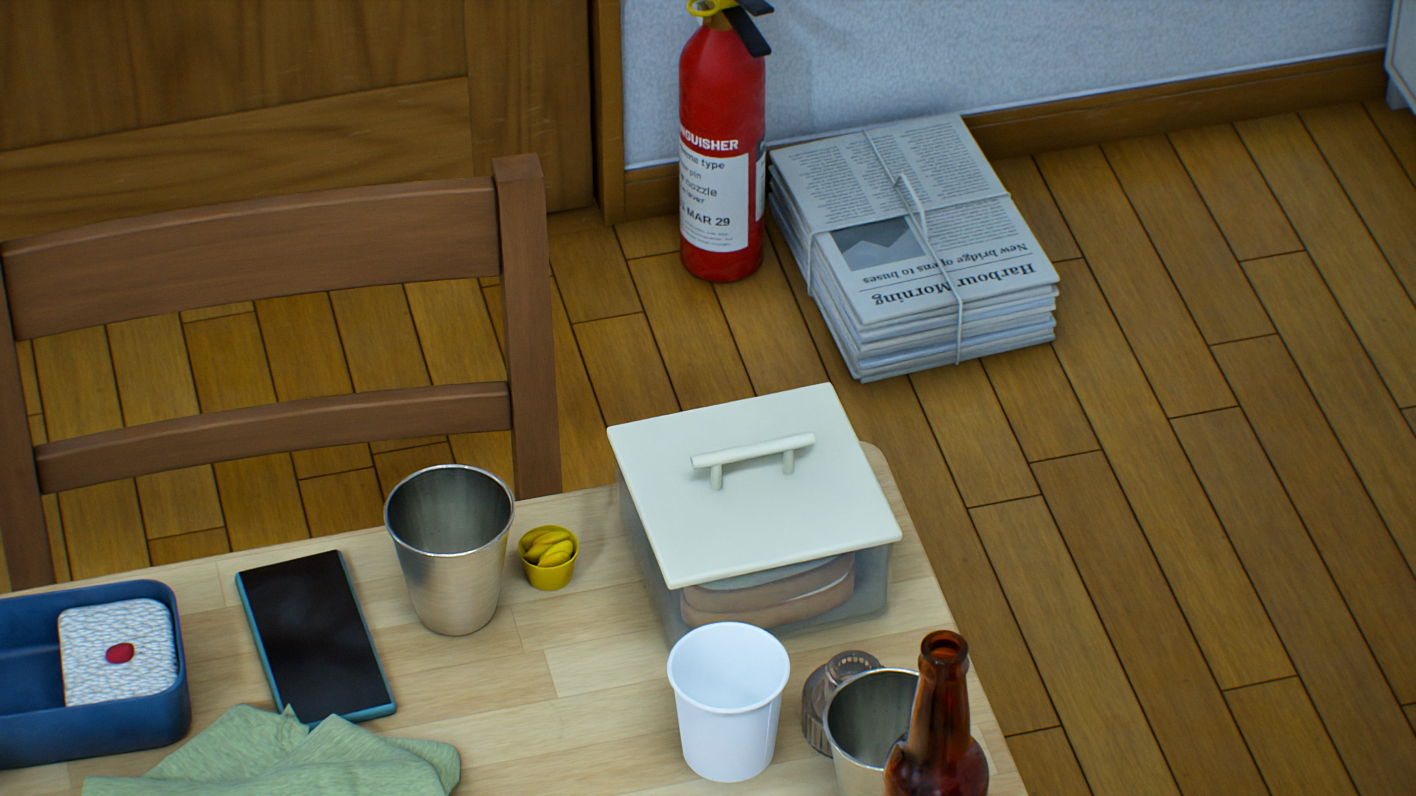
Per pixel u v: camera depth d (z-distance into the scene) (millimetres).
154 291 2440
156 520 3327
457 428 2556
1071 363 3483
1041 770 3087
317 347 3508
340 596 2258
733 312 3543
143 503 3345
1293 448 3390
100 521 3327
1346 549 3287
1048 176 3701
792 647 2236
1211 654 3189
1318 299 3553
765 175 3654
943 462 3379
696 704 2100
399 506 2222
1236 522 3315
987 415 3428
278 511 3336
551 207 3643
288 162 3519
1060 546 3294
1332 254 3605
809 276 3540
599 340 3513
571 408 3439
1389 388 3453
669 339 3514
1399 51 3682
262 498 3349
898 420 3424
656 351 3500
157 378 3476
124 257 2418
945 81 3643
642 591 2273
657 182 3624
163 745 2171
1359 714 3132
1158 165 3714
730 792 2146
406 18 3444
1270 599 3240
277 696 2195
